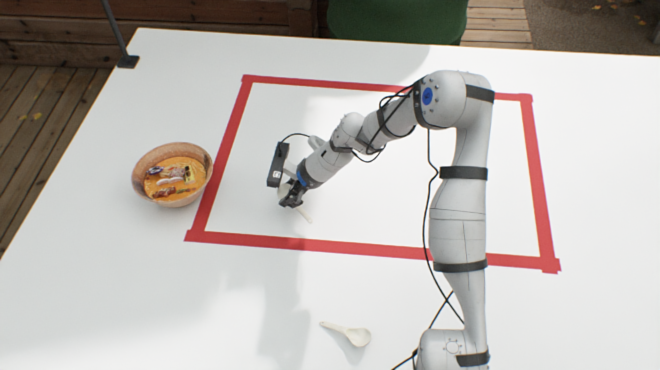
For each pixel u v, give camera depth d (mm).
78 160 1559
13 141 2812
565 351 1176
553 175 1486
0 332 1233
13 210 2529
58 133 2842
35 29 2993
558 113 1638
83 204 1458
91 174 1525
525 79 1739
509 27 3339
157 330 1226
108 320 1244
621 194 1440
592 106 1654
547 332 1203
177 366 1173
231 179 1502
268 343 1200
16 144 2798
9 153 2759
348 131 1119
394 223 1397
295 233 1384
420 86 874
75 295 1287
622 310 1233
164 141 1600
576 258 1320
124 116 1671
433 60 1811
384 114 1002
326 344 1196
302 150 1566
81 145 1597
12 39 3062
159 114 1674
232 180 1500
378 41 2062
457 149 898
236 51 1865
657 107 1644
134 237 1387
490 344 1188
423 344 848
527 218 1398
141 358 1186
